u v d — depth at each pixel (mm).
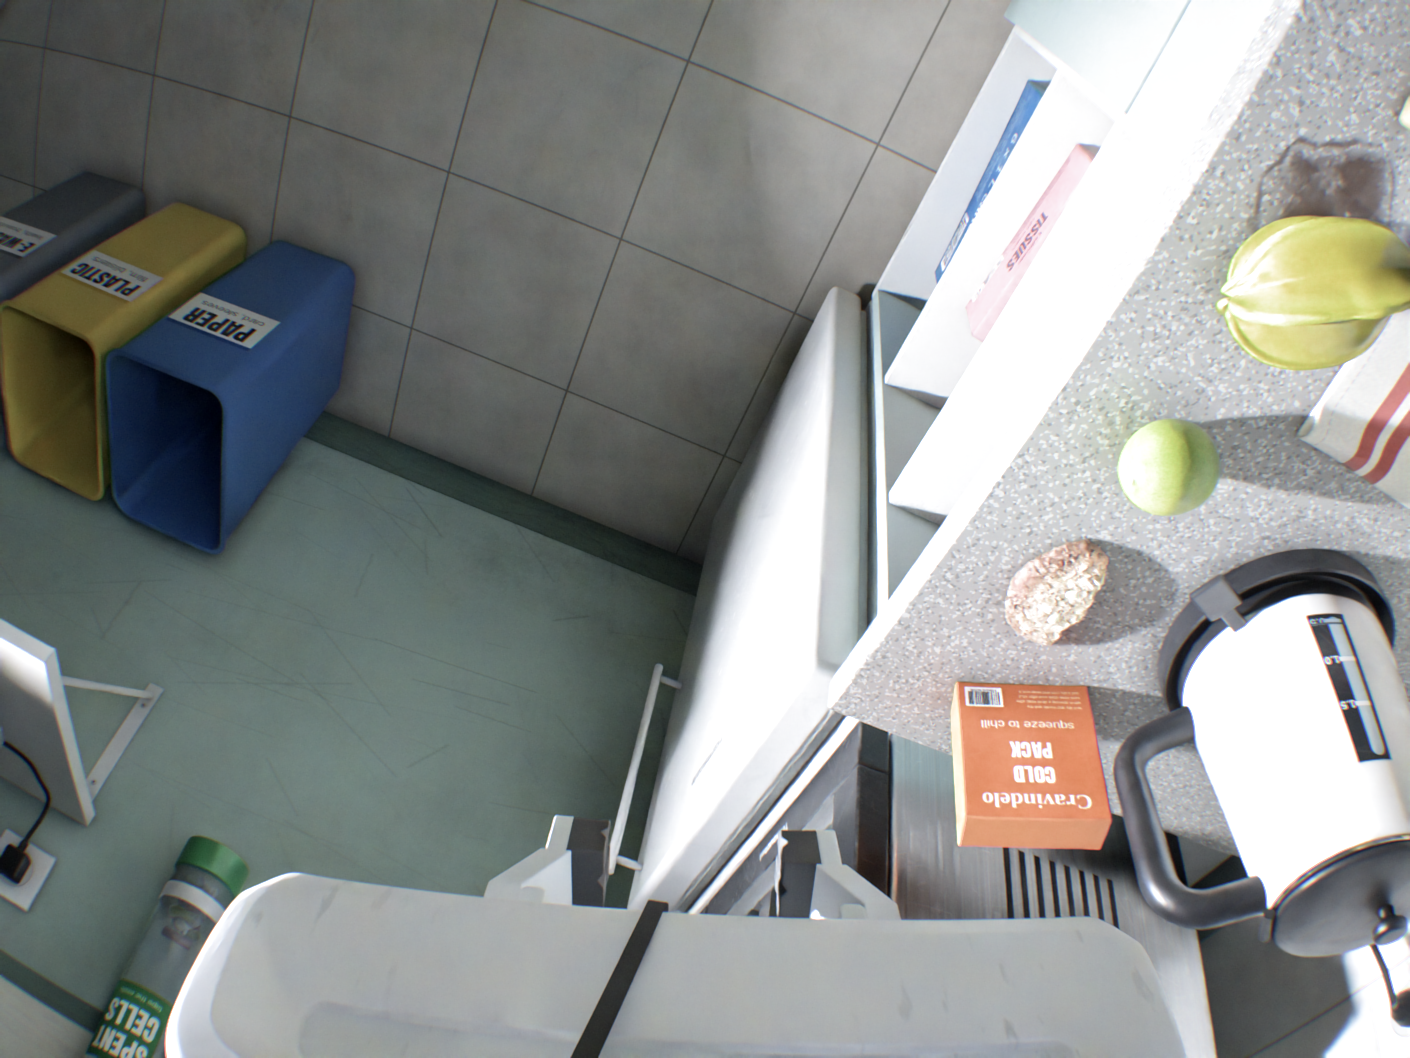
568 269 1476
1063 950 179
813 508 947
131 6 1251
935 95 1220
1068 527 569
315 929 174
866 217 1349
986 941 182
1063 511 562
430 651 1426
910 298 1296
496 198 1416
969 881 681
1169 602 591
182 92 1350
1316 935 443
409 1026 156
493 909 187
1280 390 485
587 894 228
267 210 1476
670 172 1353
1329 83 375
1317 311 380
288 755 1203
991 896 678
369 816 1189
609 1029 143
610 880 1259
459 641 1461
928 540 871
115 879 976
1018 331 763
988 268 970
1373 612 528
